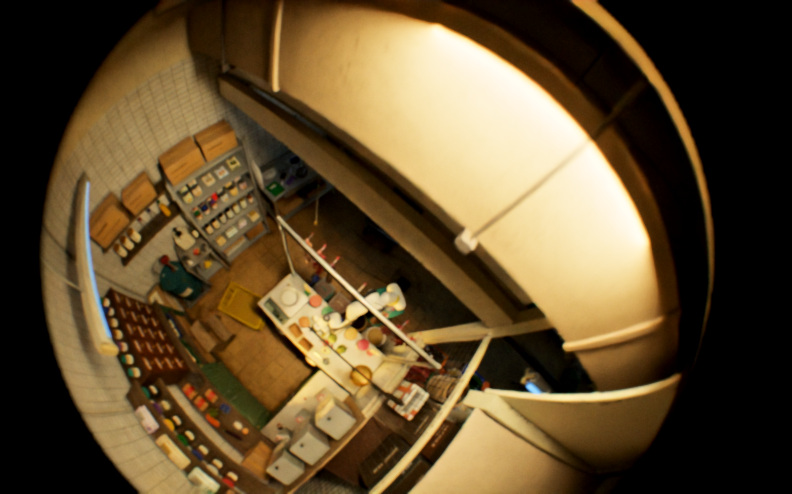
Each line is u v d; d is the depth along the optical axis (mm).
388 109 377
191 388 1319
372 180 946
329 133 947
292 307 1898
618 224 207
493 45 181
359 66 334
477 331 1108
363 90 375
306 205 3175
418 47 247
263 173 2372
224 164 1758
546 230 325
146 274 1662
